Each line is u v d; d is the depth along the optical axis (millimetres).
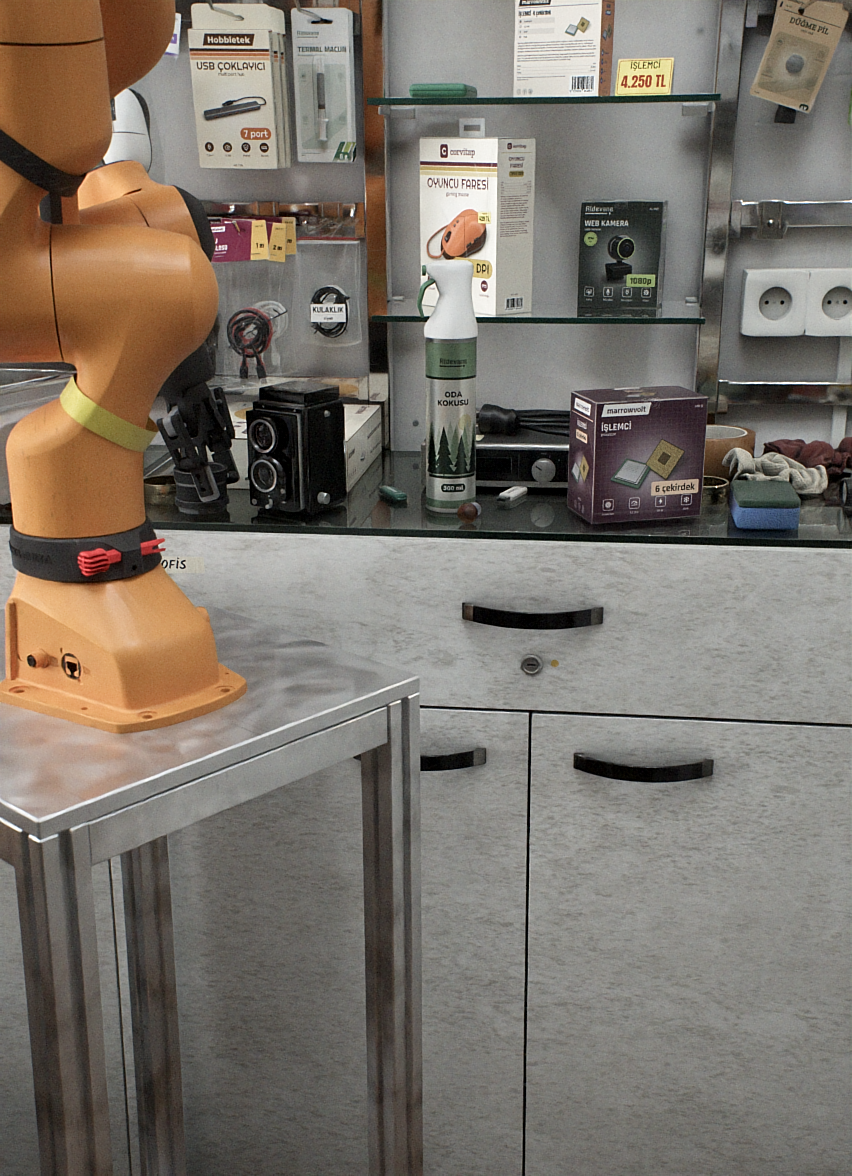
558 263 1857
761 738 1570
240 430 1733
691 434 1548
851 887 1614
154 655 1184
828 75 1755
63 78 1070
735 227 1796
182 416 1540
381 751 1286
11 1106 1836
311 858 1682
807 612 1519
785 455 1773
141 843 1093
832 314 1814
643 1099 1733
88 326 1151
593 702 1579
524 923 1677
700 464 1562
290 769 1193
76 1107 1102
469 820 1643
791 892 1625
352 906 1696
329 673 1291
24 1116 1840
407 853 1332
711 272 1811
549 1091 1745
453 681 1590
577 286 1864
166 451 1998
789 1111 1714
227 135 1729
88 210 1397
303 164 1855
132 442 1202
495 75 1796
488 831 1644
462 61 1795
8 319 1139
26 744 1144
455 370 1550
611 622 1547
